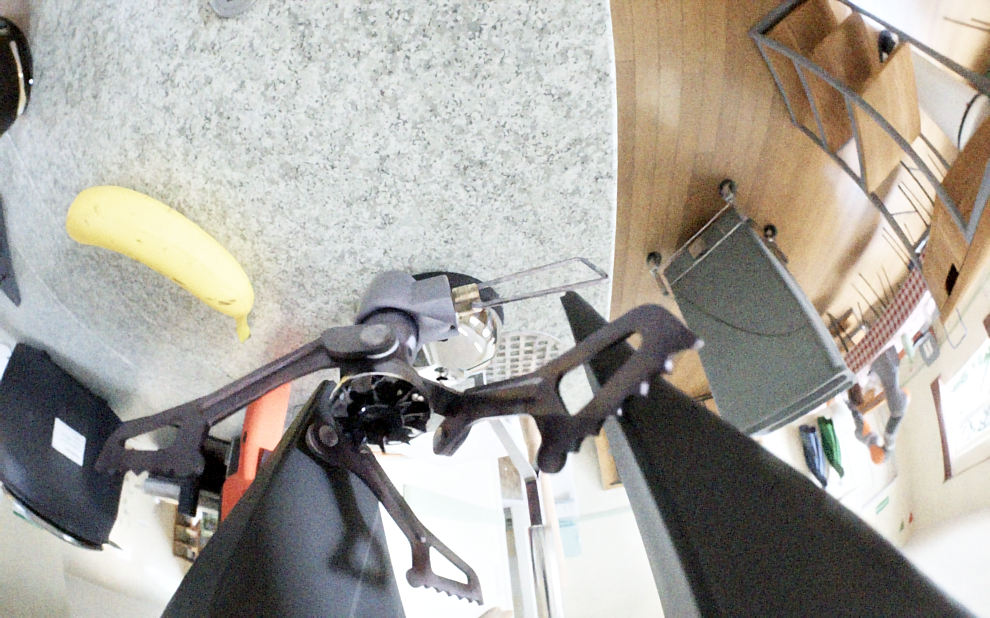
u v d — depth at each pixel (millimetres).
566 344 288
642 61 802
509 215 176
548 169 155
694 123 964
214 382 298
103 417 294
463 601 708
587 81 120
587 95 125
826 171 1058
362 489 63
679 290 1310
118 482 300
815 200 1210
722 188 1163
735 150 1039
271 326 232
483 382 250
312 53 99
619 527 2823
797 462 2552
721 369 1061
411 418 53
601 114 132
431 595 568
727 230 1131
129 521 2818
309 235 171
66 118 60
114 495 279
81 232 97
